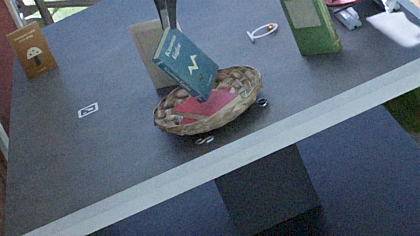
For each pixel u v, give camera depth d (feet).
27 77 13.067
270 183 11.429
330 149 12.649
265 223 11.590
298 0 9.961
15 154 11.021
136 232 12.742
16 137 11.460
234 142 9.214
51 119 11.514
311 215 11.489
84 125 10.960
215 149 9.215
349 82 9.332
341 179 11.915
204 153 9.232
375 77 9.210
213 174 9.326
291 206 11.564
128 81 11.597
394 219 10.754
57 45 13.912
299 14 10.049
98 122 10.876
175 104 10.126
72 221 9.248
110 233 12.985
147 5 13.870
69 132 10.955
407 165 11.595
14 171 10.614
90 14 14.592
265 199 11.487
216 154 9.228
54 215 9.324
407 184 11.247
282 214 11.582
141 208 9.338
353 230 10.887
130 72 11.829
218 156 9.238
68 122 11.224
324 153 12.621
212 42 11.630
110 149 10.132
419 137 13.667
